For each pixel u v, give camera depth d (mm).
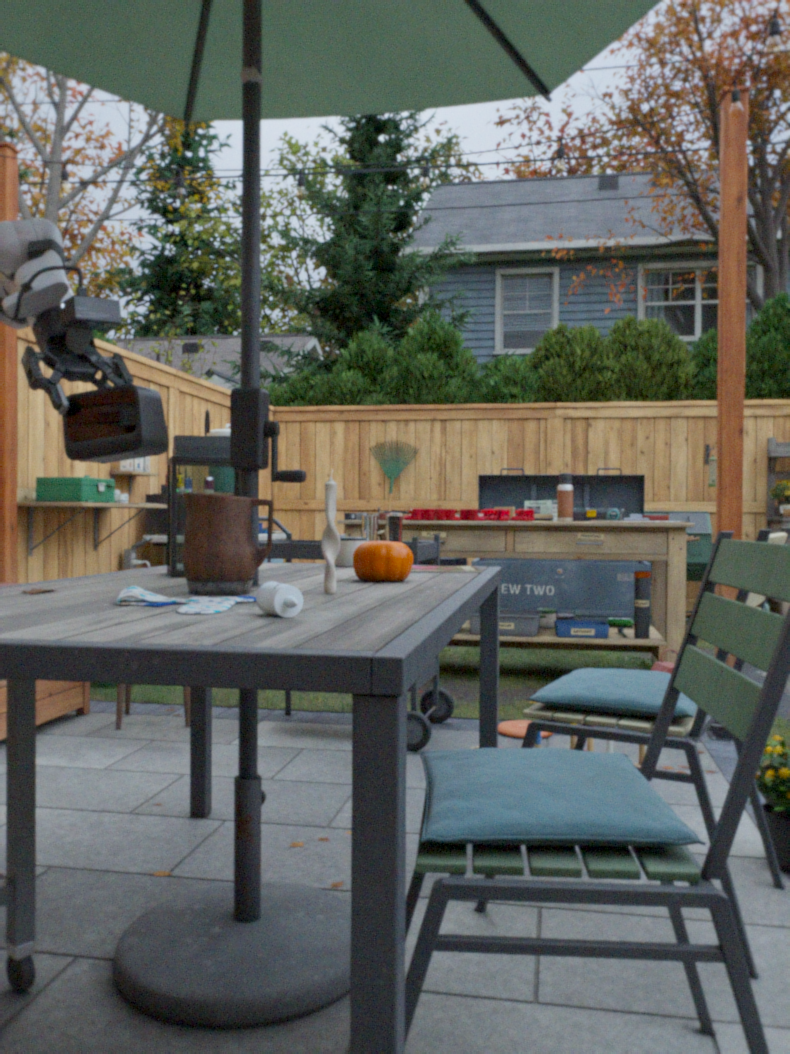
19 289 1267
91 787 2847
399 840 908
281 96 2656
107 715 3859
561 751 1407
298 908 1831
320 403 9191
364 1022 909
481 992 1643
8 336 4093
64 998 1612
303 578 1982
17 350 4364
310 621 1186
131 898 2031
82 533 4976
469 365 9073
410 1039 1494
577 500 6779
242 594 1573
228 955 1638
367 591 1653
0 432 4087
